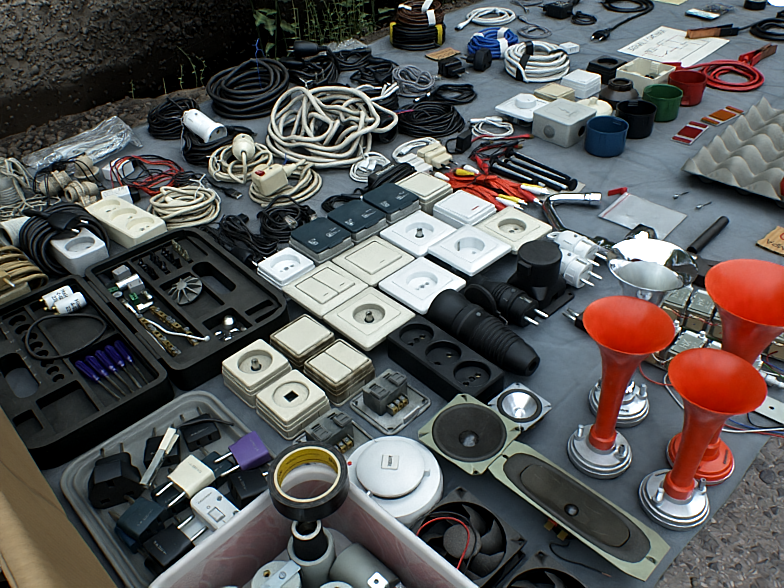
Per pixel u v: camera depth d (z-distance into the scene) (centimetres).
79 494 66.9
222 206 109.9
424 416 74.0
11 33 131.7
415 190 103.0
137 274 93.6
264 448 68.0
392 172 107.7
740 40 155.0
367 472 63.3
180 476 65.6
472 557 58.7
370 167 113.3
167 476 69.1
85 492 68.0
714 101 131.0
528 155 118.0
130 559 62.0
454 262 88.9
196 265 93.8
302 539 54.6
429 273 88.5
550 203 102.7
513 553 58.4
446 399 75.2
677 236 97.4
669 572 59.5
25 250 96.6
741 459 67.7
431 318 82.2
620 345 61.5
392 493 61.8
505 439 66.6
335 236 93.4
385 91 133.3
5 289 89.3
